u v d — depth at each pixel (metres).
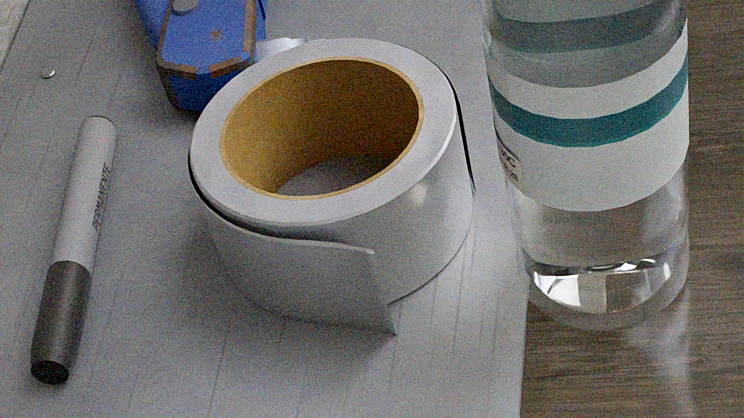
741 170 0.555
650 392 0.496
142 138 0.628
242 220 0.515
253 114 0.561
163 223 0.592
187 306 0.560
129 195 0.606
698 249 0.533
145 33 0.675
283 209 0.511
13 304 0.576
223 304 0.557
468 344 0.524
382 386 0.519
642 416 0.490
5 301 0.578
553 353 0.514
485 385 0.511
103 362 0.549
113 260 0.583
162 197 0.602
